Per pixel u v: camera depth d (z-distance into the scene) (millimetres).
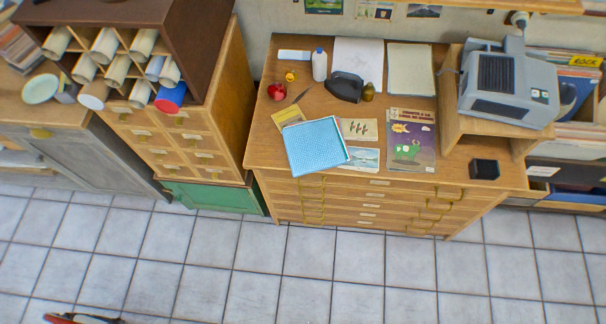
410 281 1850
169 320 1792
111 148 1479
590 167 1419
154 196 1977
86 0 825
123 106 1095
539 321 1741
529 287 1817
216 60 1151
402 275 1865
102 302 1838
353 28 1498
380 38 1524
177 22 860
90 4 818
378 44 1484
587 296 1785
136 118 1172
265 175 1367
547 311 1760
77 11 808
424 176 1223
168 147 1352
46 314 1222
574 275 1836
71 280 1894
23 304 1839
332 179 1332
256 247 1954
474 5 995
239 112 1430
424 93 1360
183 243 1974
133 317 1801
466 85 1032
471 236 1949
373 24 1467
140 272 1906
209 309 1812
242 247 1956
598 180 1511
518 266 1867
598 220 1967
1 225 2049
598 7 1228
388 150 1266
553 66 1034
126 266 1923
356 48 1469
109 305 1831
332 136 1296
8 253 1970
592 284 1811
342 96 1354
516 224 1972
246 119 1547
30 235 2016
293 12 1455
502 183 1203
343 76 1306
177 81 939
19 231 2029
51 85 1336
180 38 884
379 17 1427
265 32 1571
